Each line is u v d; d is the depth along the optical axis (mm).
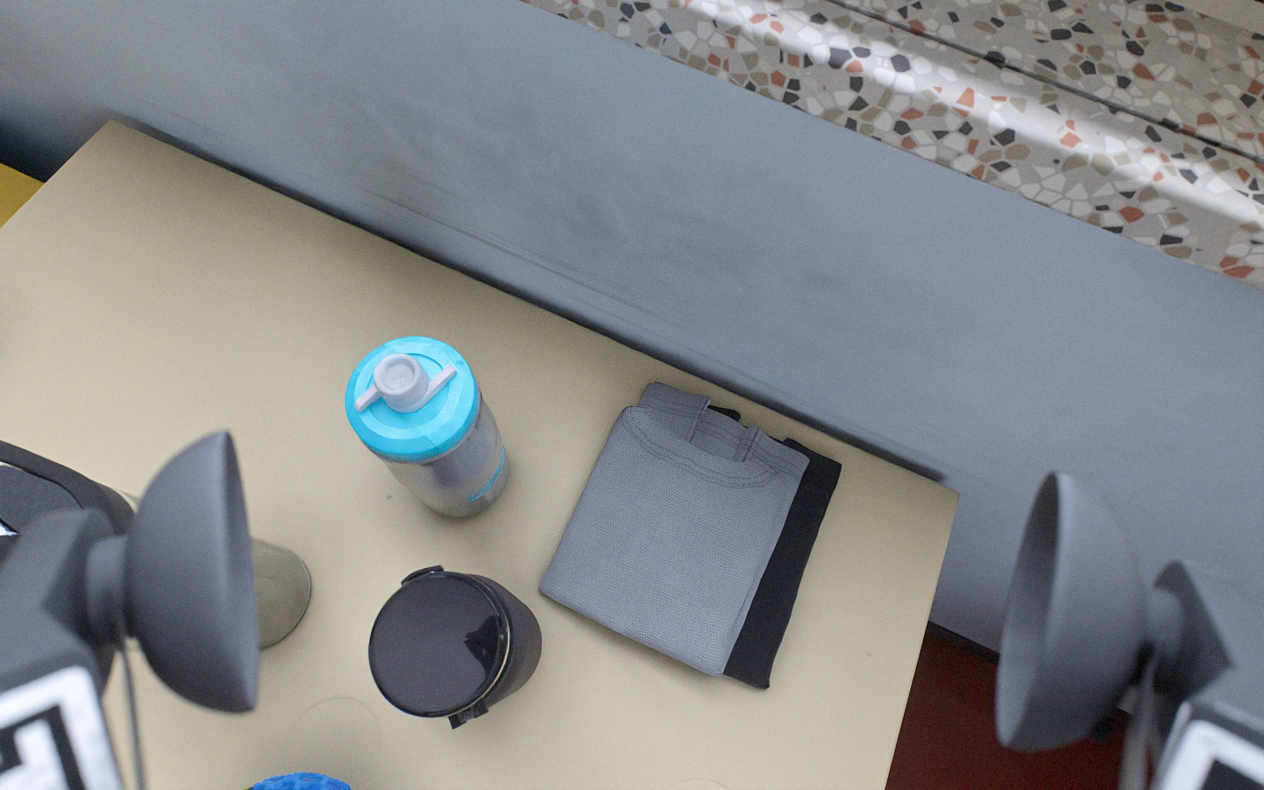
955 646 1039
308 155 555
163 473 88
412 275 589
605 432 547
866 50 248
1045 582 113
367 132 485
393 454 347
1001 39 255
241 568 114
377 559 498
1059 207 259
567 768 456
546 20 326
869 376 480
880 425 536
